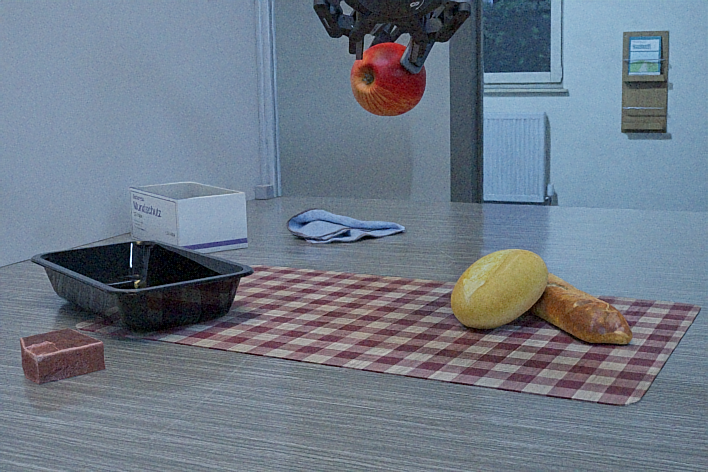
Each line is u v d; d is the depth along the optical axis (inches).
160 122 63.40
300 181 140.46
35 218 53.21
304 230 57.44
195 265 42.37
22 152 52.02
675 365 32.01
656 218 61.66
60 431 27.40
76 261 44.12
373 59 37.08
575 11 258.75
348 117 135.60
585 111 262.20
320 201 72.96
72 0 54.98
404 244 54.79
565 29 260.67
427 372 31.79
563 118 265.00
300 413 28.48
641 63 252.40
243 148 73.23
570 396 29.15
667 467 24.00
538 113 263.70
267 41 73.62
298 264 49.96
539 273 36.80
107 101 58.34
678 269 46.60
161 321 37.04
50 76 53.69
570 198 267.95
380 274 47.12
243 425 27.61
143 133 61.79
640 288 42.93
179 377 32.05
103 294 37.37
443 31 33.45
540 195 267.36
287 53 137.84
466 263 49.21
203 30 67.43
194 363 33.55
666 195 257.06
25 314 40.86
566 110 264.29
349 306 40.75
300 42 136.70
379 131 134.01
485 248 53.05
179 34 64.82
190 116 66.54
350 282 45.25
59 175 54.81
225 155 70.95
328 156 137.91
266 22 73.38
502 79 274.14
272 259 51.41
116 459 25.35
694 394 29.18
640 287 43.12
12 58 50.96
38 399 30.14
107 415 28.63
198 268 42.13
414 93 37.68
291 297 42.58
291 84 138.41
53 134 54.17
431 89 129.86
